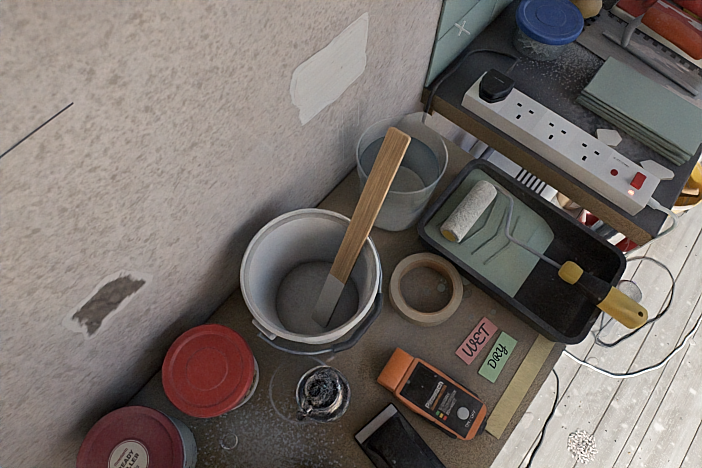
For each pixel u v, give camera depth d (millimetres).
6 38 210
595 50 796
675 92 762
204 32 311
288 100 453
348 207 699
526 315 581
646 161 697
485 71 776
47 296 344
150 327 512
